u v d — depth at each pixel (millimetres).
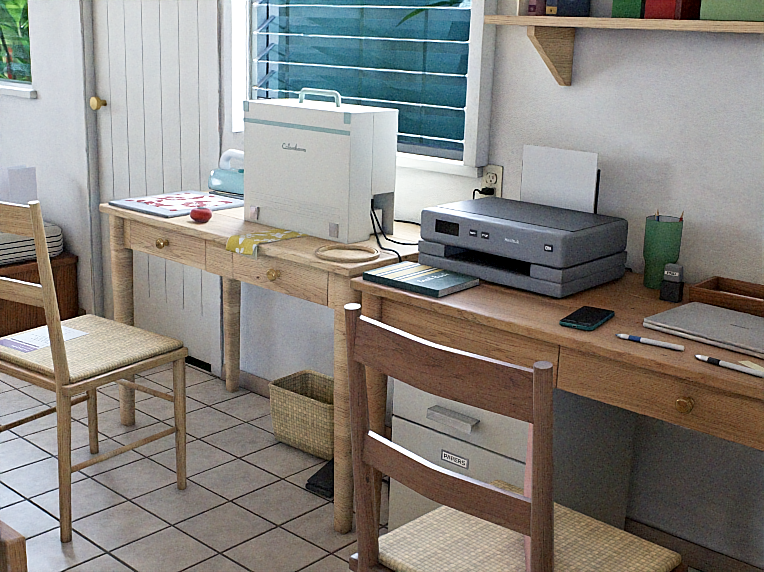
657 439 2557
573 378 2010
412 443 2370
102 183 4179
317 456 3109
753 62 2226
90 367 2523
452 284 2246
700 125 2335
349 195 2624
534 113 2639
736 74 2257
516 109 2675
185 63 3664
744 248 2314
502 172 2737
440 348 1393
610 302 2208
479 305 2150
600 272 2326
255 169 2854
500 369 1338
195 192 3304
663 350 1885
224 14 3316
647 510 2613
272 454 3113
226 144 3522
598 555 1696
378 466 1578
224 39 3338
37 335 2756
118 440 3176
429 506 2367
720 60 2276
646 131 2431
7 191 4166
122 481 2897
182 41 3654
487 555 1686
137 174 3994
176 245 2935
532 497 1360
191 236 2878
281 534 2629
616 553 1705
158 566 2454
